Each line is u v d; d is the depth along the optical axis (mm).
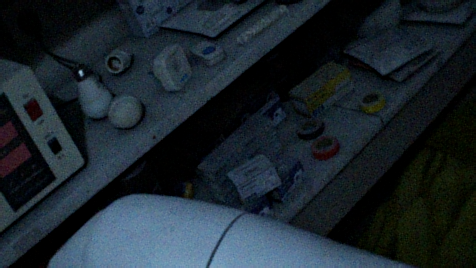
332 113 1613
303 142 1564
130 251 466
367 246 2119
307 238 463
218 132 1505
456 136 1969
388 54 1620
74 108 1330
